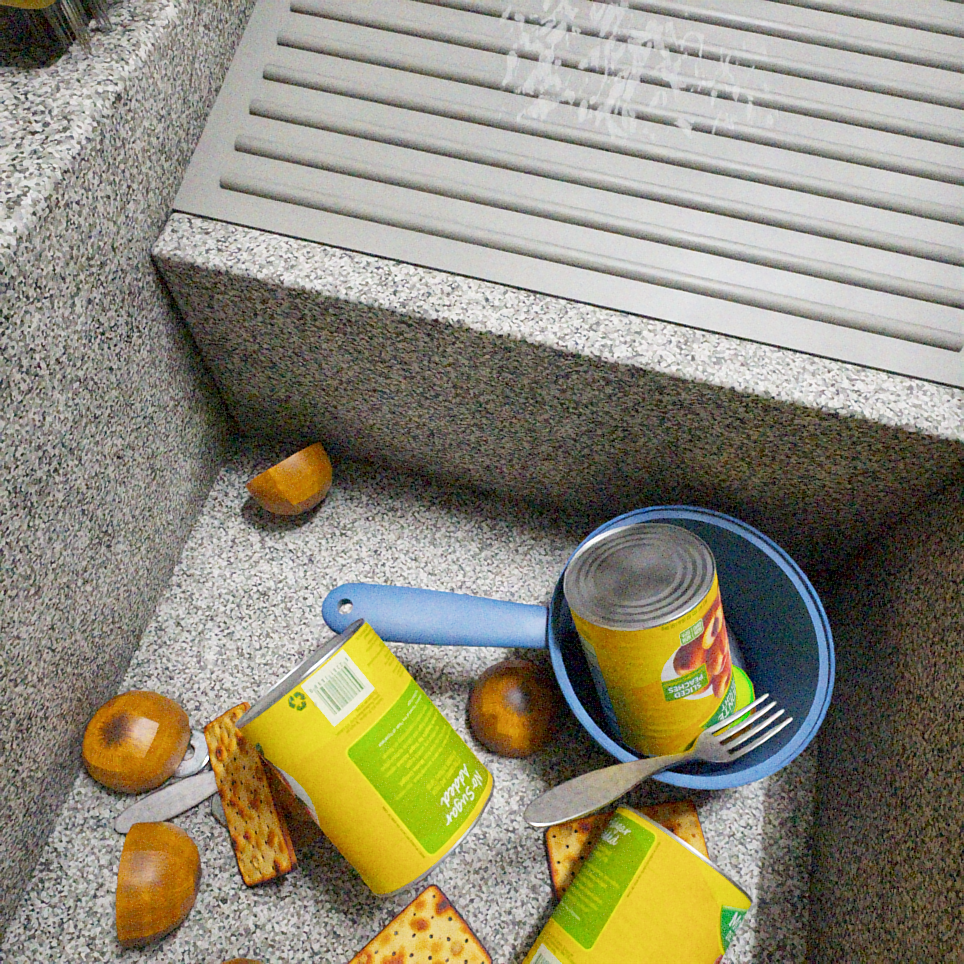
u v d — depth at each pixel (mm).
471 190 385
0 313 293
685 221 383
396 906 413
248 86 408
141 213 365
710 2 418
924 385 358
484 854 426
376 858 333
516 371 387
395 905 413
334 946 404
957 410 353
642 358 359
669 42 408
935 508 390
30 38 337
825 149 389
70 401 347
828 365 361
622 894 354
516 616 404
